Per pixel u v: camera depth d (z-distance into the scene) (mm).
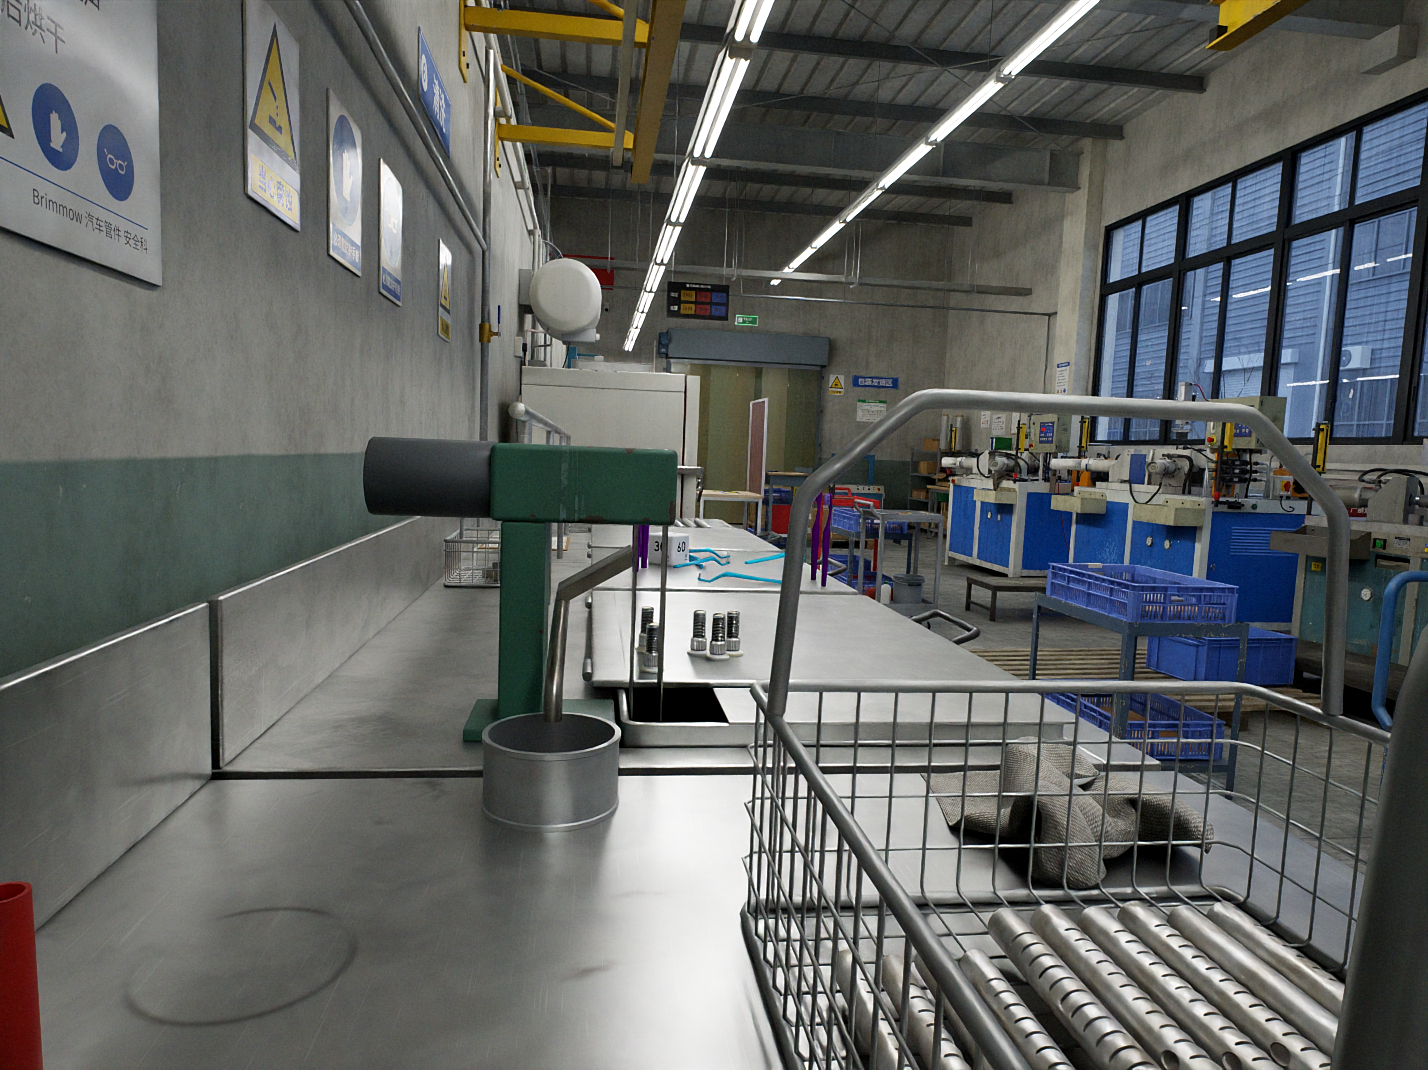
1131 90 9193
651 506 814
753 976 464
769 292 14487
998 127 9857
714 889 555
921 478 15132
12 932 276
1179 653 4469
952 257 14808
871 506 5897
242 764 733
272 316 1034
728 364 14338
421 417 1954
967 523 9652
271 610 821
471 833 620
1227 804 730
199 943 474
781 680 446
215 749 718
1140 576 3729
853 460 440
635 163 3130
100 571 683
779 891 433
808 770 374
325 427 1251
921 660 1073
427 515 826
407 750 781
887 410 14938
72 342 639
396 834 614
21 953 278
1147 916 488
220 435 898
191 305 826
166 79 767
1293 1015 412
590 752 633
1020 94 9412
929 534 13439
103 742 540
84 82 637
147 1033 402
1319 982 434
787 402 14674
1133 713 3699
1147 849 638
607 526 2730
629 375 3575
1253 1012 407
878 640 1181
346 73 1309
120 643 556
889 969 437
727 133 10065
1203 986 434
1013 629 6354
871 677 981
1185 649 4430
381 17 1507
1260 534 6084
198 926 490
